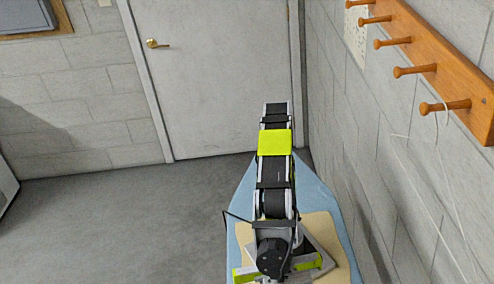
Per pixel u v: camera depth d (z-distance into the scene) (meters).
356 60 1.353
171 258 2.347
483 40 0.613
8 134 2.844
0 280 2.369
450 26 0.706
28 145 2.902
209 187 2.790
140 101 2.741
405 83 0.940
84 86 2.657
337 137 1.850
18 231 2.663
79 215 2.715
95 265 2.372
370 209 1.405
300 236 1.117
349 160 1.649
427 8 0.786
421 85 0.852
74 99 2.711
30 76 2.600
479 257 0.704
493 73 0.598
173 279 2.234
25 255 2.495
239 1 2.395
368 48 1.202
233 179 2.828
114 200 2.792
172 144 2.968
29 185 3.026
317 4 1.974
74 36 2.466
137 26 2.451
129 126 2.852
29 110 2.740
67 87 2.655
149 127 2.865
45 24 2.313
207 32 2.493
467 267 0.753
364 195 1.466
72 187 2.953
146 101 2.744
